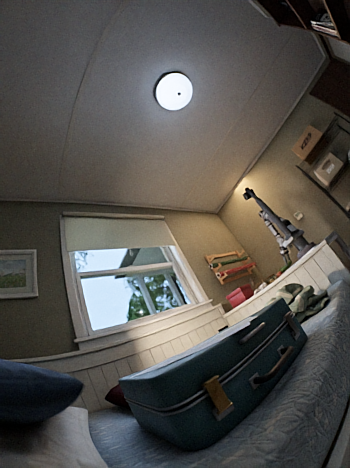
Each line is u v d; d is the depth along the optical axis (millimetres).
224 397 209
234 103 1513
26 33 421
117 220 1691
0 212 1120
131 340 936
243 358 282
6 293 803
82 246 1307
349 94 1033
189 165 1940
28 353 666
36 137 1046
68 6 401
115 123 1268
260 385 247
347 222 1400
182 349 1040
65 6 391
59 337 824
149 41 851
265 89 1469
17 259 982
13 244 1034
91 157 1398
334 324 343
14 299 817
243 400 218
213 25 831
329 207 1563
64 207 1516
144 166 1711
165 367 288
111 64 902
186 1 613
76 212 1460
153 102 1254
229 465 81
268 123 1873
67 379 138
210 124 1622
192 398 202
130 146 1484
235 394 225
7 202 1215
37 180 1297
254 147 2118
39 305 885
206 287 1643
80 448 94
